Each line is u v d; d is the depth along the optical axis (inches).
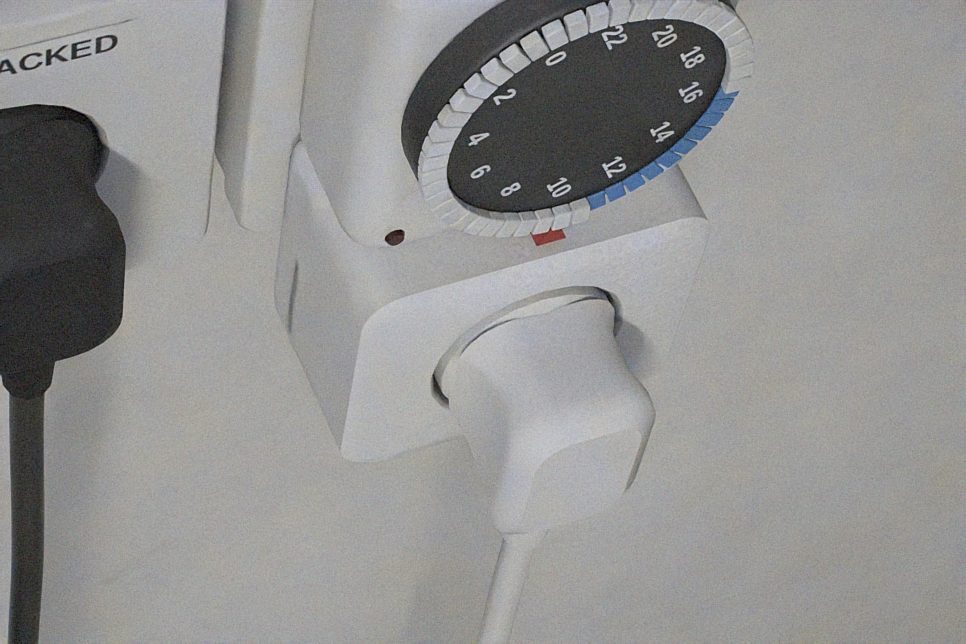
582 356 21.16
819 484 35.97
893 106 28.76
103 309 20.41
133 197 21.39
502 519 21.73
